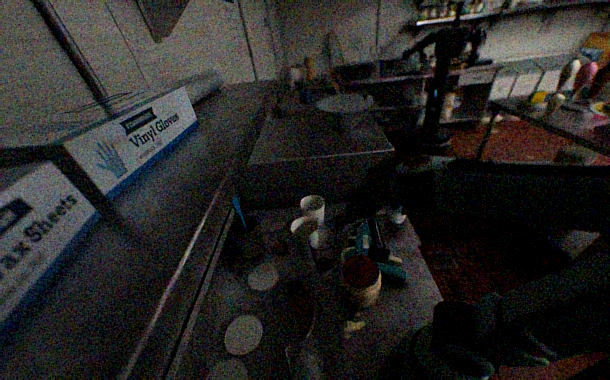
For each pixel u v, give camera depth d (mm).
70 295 163
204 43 851
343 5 3039
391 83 3637
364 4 3037
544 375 1190
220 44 1005
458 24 2349
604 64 3090
